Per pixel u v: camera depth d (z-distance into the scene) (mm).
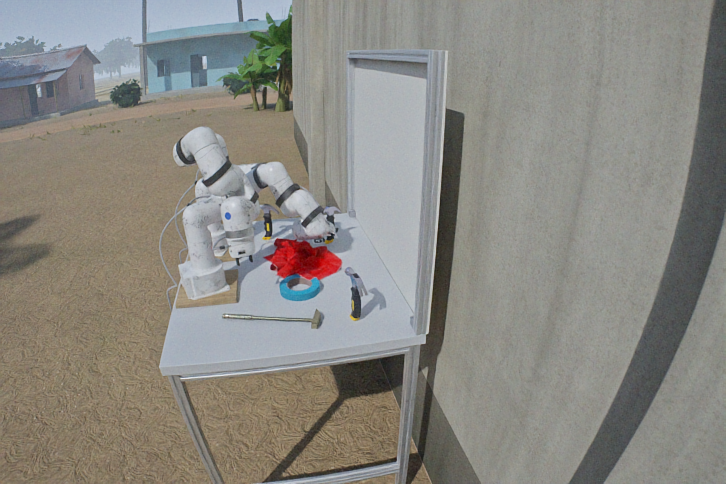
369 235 1695
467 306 1143
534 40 719
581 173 653
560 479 721
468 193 1081
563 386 731
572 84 640
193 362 997
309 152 3884
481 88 948
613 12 506
